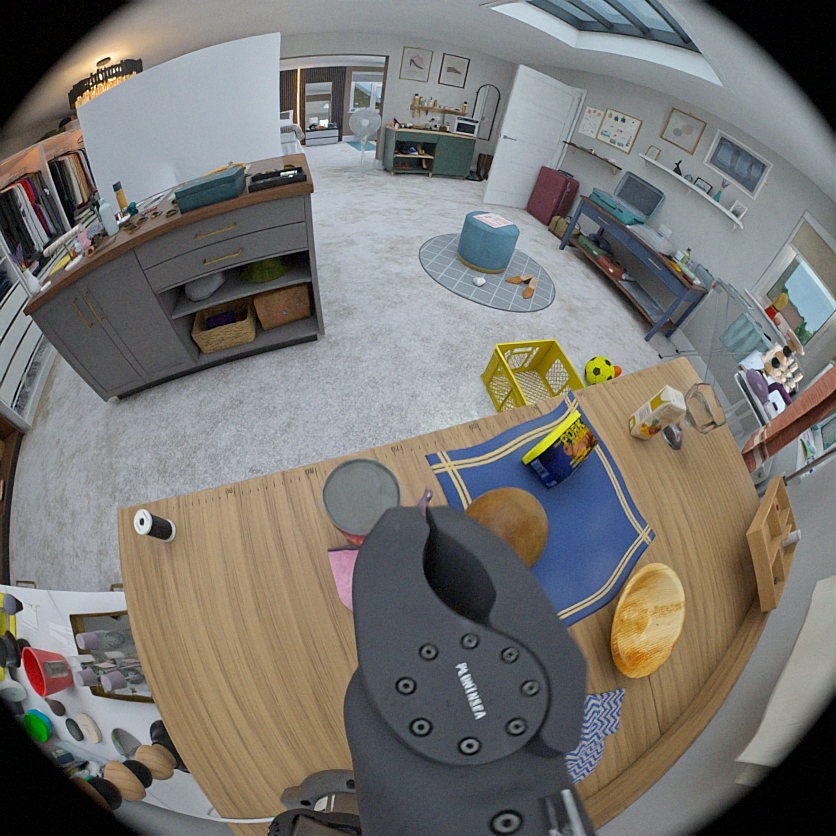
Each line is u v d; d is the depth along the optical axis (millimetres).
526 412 385
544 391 1596
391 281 1924
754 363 745
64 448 938
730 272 1360
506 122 2108
